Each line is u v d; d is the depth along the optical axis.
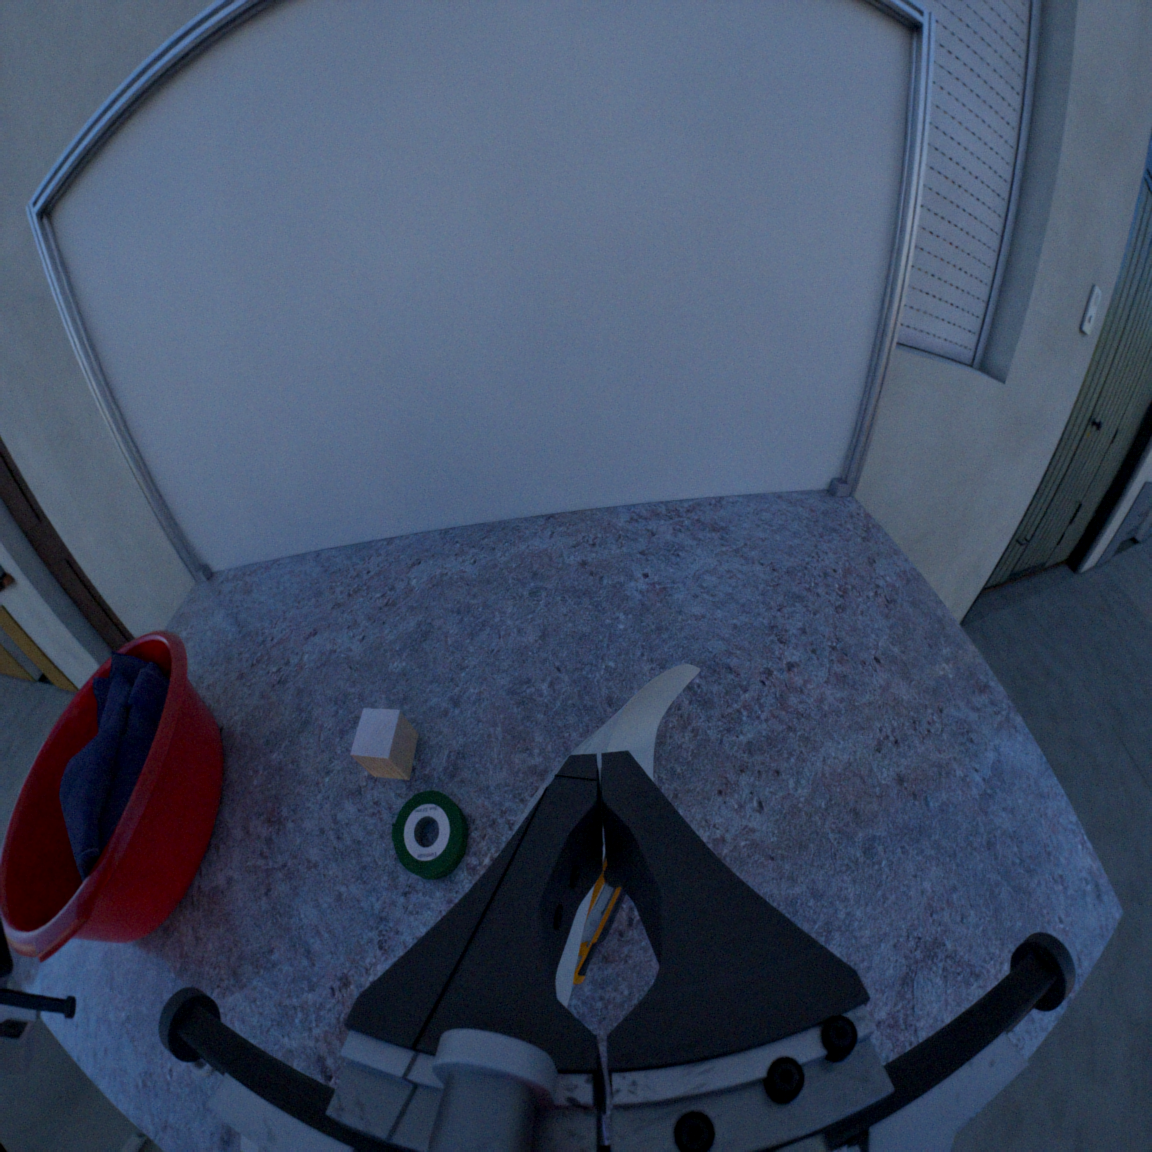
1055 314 0.422
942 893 0.192
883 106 0.255
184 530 0.521
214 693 0.379
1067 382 0.534
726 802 0.305
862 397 0.561
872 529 0.583
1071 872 0.134
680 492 0.654
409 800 0.297
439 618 0.488
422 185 0.324
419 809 0.292
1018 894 0.155
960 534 0.894
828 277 0.433
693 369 0.522
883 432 0.660
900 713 0.335
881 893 0.214
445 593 0.522
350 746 0.349
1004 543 0.969
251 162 0.230
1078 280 0.345
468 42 0.223
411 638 0.464
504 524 0.636
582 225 0.388
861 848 0.248
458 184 0.333
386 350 0.443
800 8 0.190
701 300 0.459
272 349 0.393
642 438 0.584
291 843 0.261
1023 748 0.252
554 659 0.436
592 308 0.457
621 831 0.079
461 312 0.435
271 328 0.375
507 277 0.417
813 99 0.271
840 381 0.541
